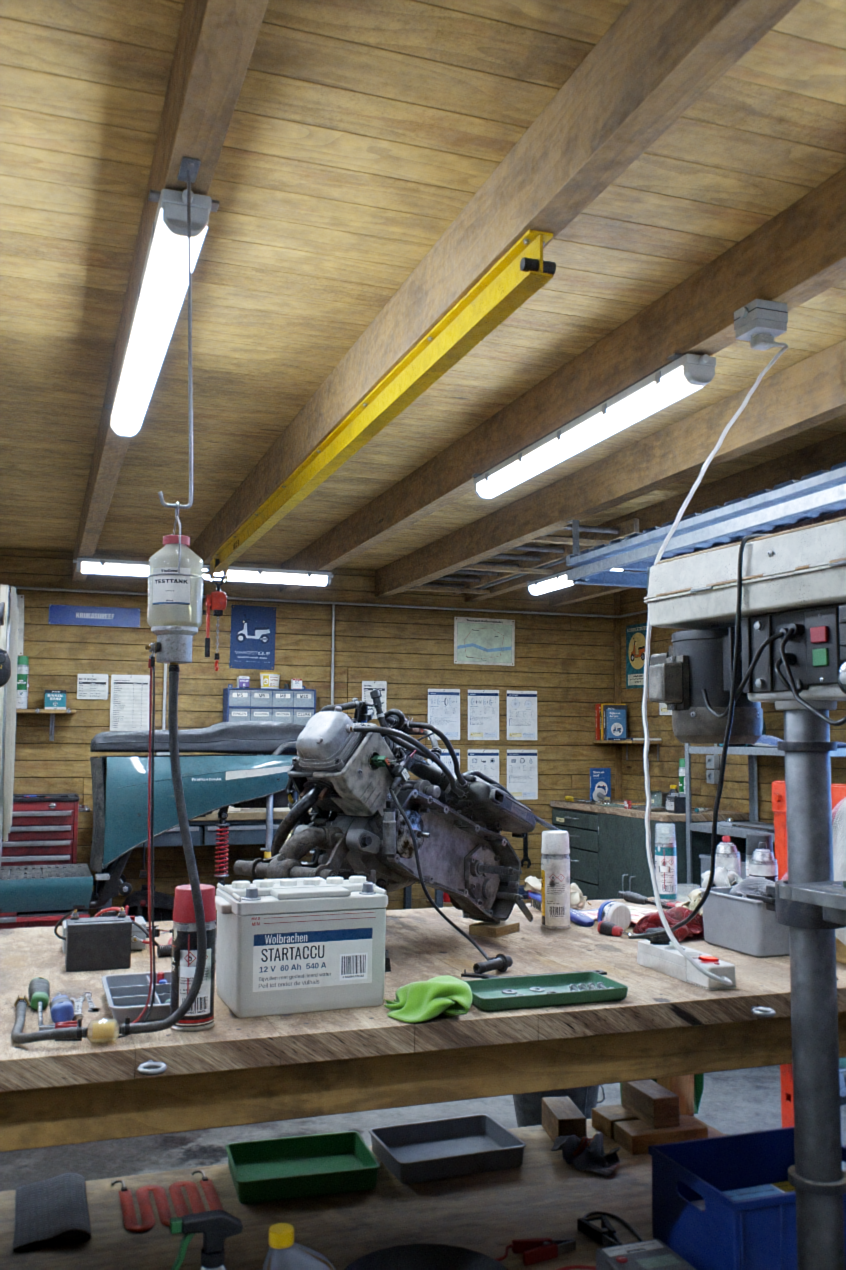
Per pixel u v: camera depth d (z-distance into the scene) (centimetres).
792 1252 190.1
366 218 220.7
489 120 185.6
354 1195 229.4
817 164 199.0
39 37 164.2
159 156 184.9
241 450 399.1
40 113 184.2
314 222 222.5
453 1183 235.9
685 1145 214.5
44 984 172.3
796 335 282.8
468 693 693.1
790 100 179.2
